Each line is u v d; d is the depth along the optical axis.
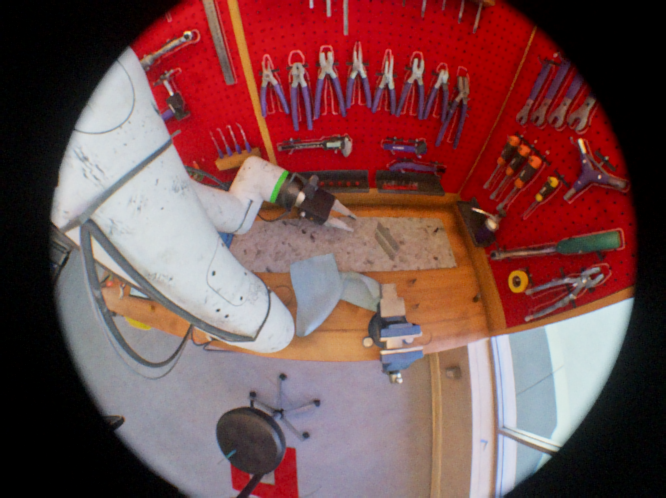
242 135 0.458
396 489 0.579
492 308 0.477
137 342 1.054
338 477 0.667
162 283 0.094
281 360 1.167
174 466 0.480
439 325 0.507
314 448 0.805
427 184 0.646
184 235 0.100
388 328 0.383
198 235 0.116
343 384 1.084
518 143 0.312
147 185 0.063
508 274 0.420
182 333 0.473
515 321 0.367
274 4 0.159
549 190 0.243
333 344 0.491
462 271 0.601
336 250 0.649
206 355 1.125
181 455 0.569
